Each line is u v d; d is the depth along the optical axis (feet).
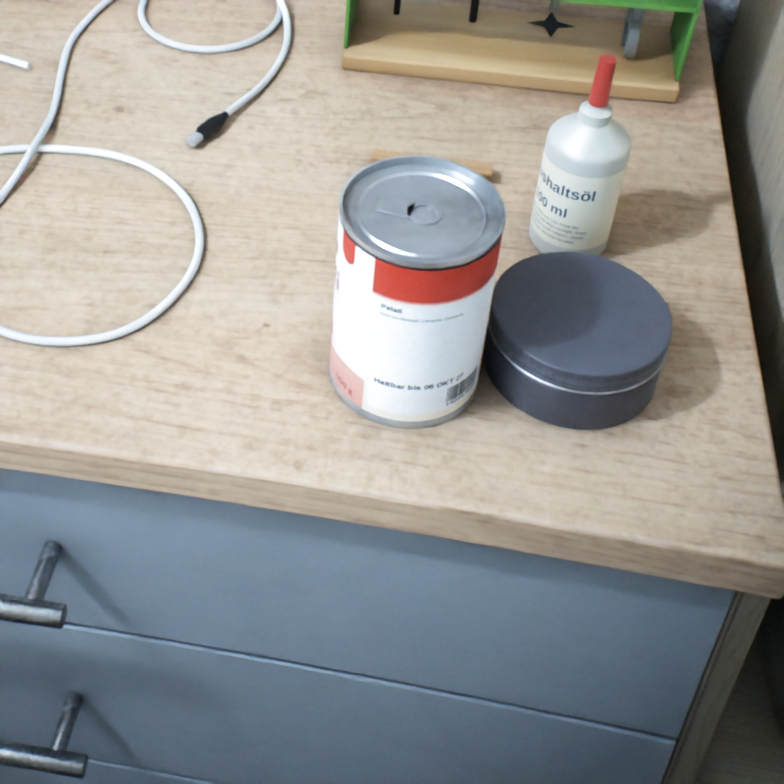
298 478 1.912
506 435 1.978
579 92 2.670
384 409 1.968
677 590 1.957
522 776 2.382
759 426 2.001
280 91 2.680
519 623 2.090
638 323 1.987
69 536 2.175
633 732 2.227
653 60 2.703
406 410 1.959
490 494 1.893
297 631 2.230
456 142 2.548
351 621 2.180
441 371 1.910
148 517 2.100
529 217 2.373
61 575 2.255
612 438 1.977
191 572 2.177
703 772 3.001
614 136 2.135
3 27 2.860
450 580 2.054
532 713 2.249
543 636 2.100
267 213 2.377
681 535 1.847
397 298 1.811
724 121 3.016
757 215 2.608
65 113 2.614
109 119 2.600
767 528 1.860
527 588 2.028
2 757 2.411
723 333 2.151
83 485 2.076
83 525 2.147
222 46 2.783
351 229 1.808
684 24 2.624
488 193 1.893
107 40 2.825
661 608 1.993
